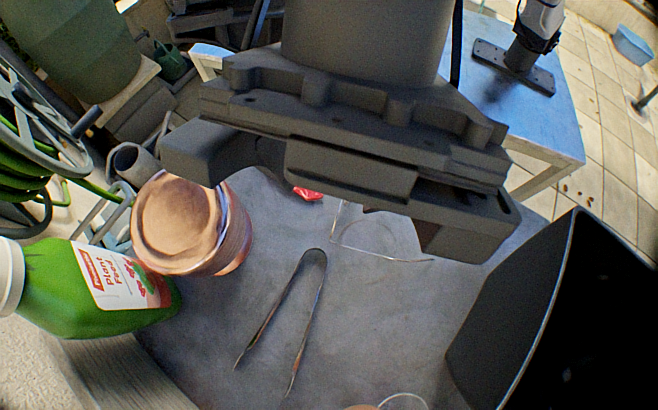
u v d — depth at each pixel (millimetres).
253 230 333
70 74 992
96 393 141
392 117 53
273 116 53
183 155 68
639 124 1009
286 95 63
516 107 361
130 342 248
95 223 571
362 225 317
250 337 261
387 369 221
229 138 77
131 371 202
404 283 271
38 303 113
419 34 58
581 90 1267
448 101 59
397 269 281
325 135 51
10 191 261
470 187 51
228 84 66
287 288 286
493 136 52
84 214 632
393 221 313
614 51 1424
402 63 62
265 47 95
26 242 322
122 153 1139
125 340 245
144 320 204
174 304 266
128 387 176
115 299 174
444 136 52
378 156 52
